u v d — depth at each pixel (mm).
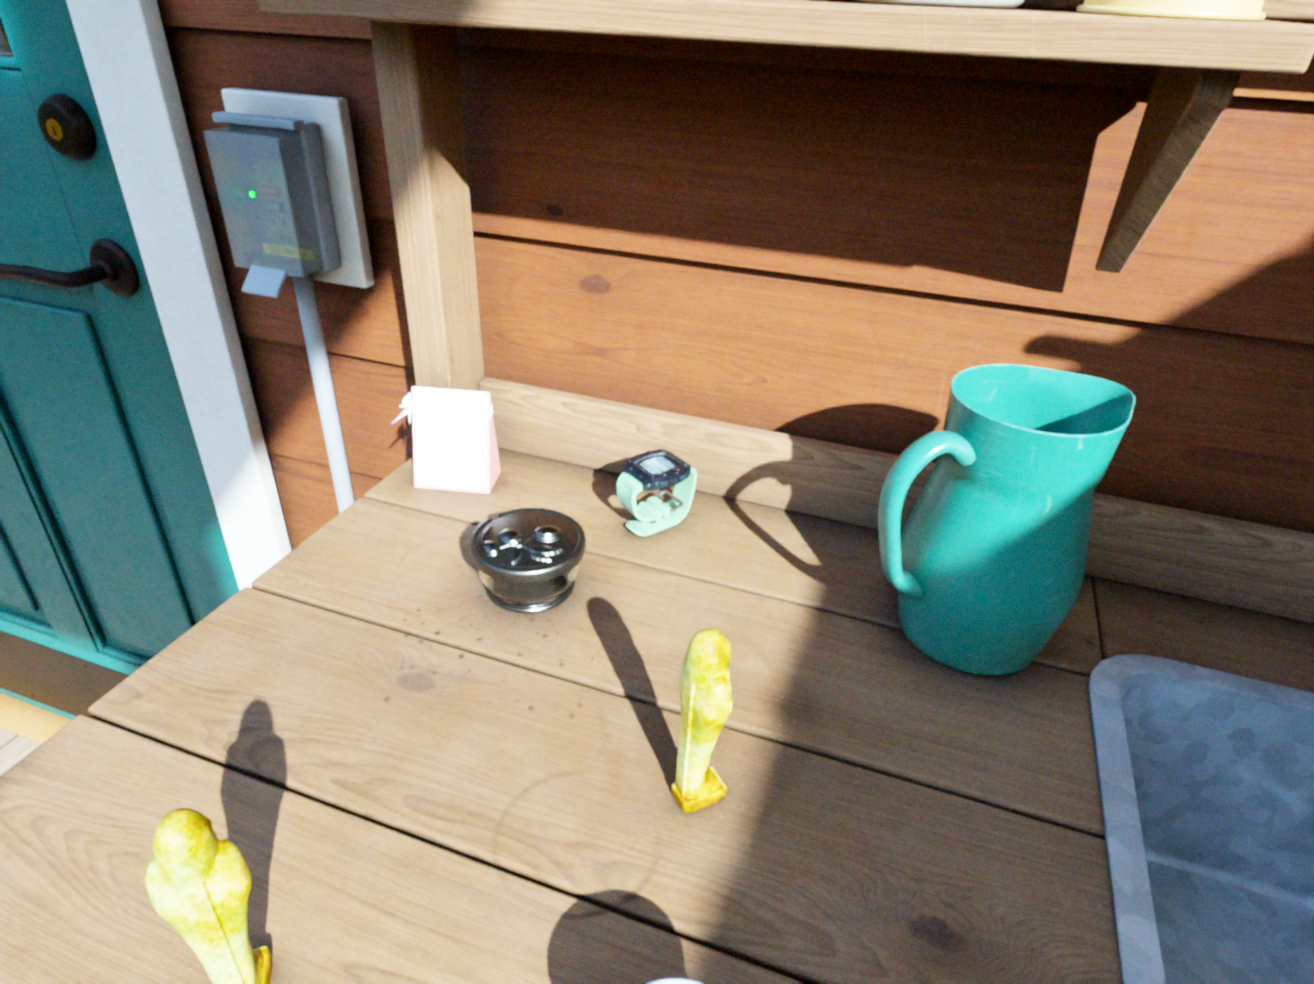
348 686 548
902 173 628
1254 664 596
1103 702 554
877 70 595
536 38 666
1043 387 560
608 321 776
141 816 459
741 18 443
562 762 501
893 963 404
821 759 509
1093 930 422
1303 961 579
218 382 952
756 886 436
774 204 669
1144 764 616
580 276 766
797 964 402
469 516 725
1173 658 599
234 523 1071
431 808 470
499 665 569
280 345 939
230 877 331
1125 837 466
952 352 682
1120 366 644
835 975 398
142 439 1108
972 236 630
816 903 429
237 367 940
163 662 561
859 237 658
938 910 428
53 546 1320
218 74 792
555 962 399
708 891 433
